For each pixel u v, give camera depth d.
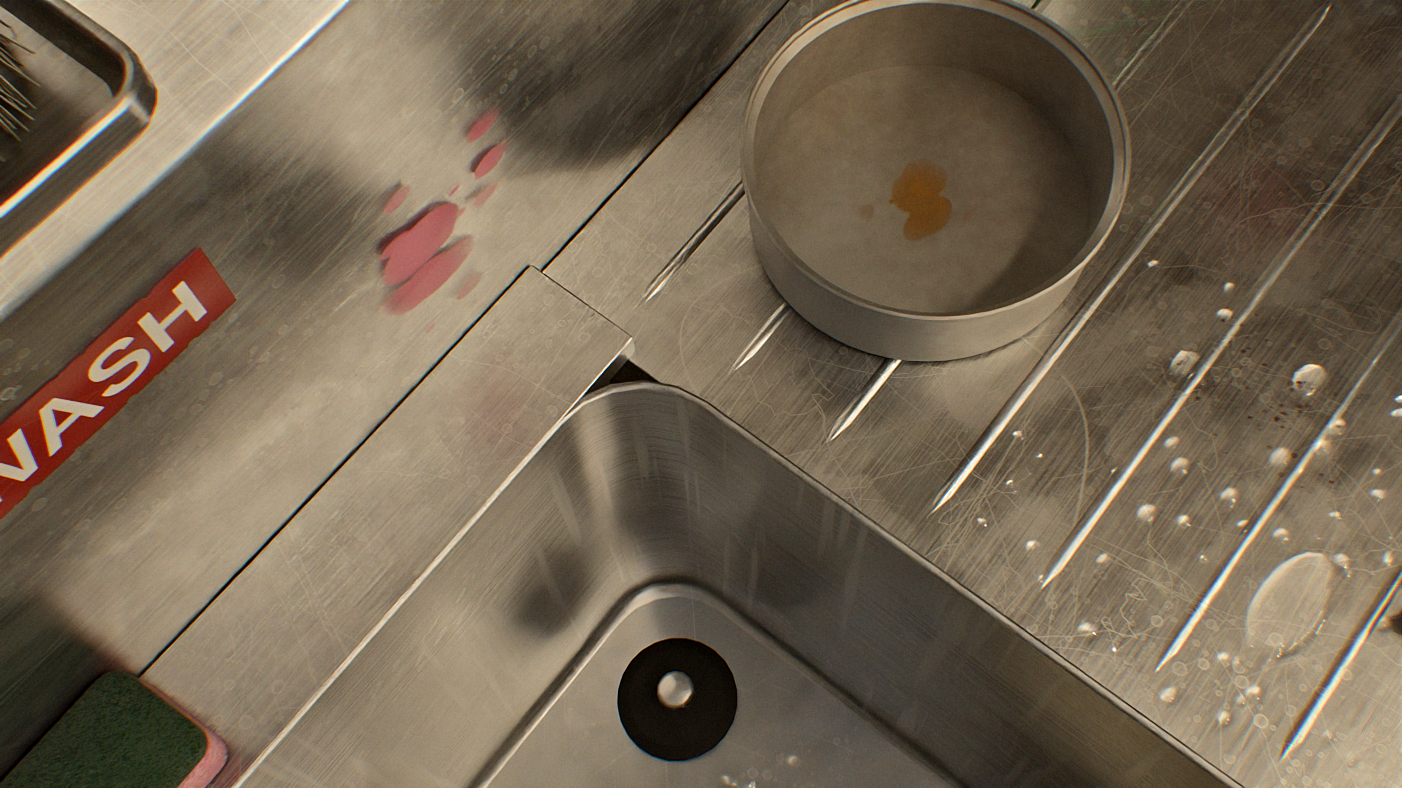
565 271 0.652
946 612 0.609
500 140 0.554
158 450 0.491
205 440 0.510
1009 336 0.625
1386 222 0.655
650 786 0.819
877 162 0.667
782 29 0.700
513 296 0.632
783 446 0.619
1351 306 0.640
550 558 0.701
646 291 0.648
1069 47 0.634
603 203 0.666
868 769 0.821
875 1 0.645
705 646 0.842
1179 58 0.689
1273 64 0.687
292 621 0.580
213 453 0.519
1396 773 0.567
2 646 0.488
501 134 0.552
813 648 0.803
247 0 0.420
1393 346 0.633
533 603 0.720
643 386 0.616
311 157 0.463
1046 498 0.609
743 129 0.617
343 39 0.442
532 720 0.832
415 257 0.549
